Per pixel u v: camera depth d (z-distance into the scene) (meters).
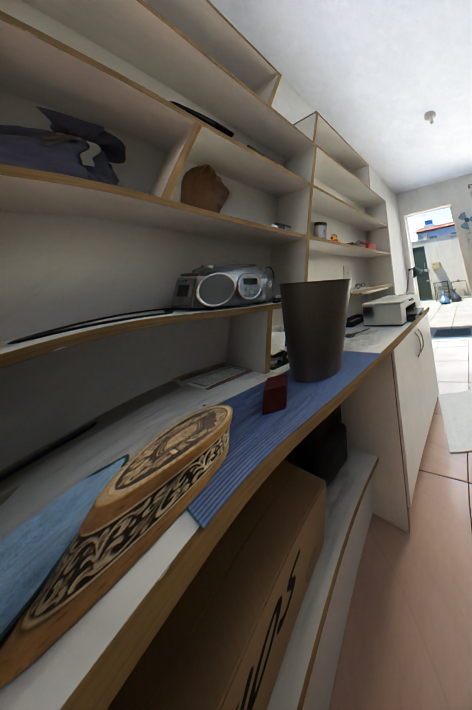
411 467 0.633
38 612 0.166
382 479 0.615
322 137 1.385
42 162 0.313
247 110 0.789
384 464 0.632
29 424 0.327
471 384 1.351
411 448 0.677
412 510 0.585
